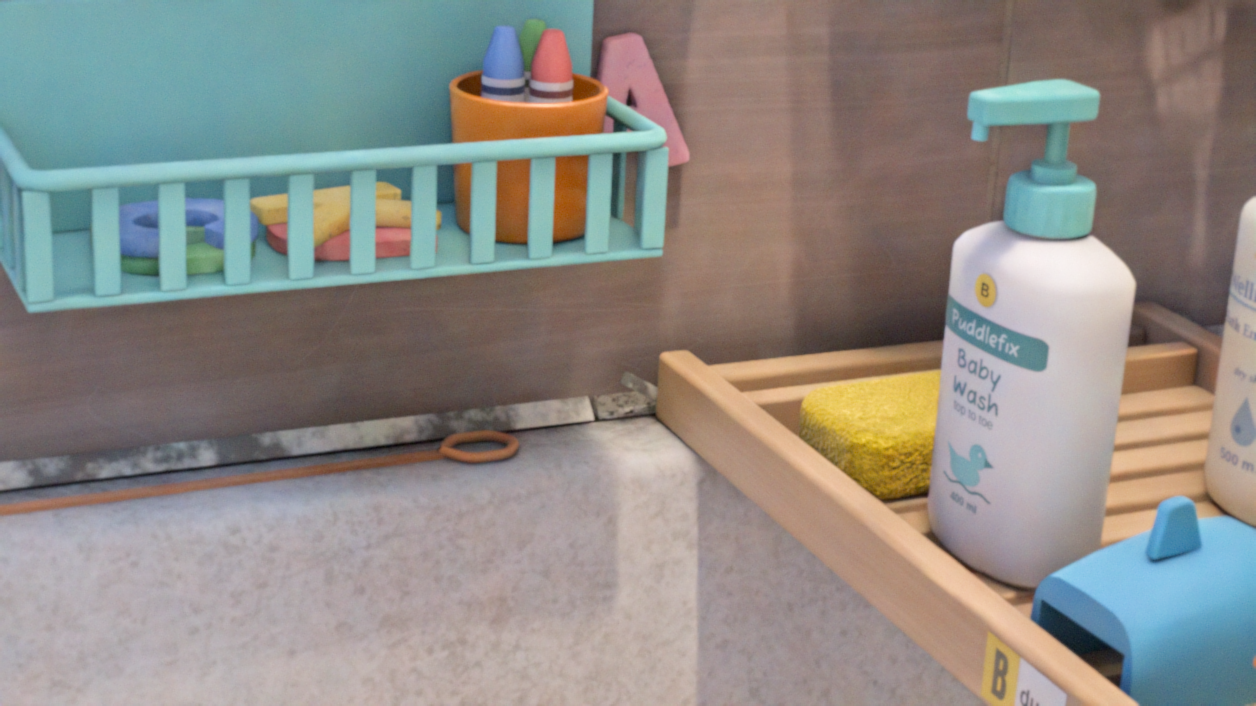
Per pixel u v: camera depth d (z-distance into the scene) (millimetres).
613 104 969
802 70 1059
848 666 1098
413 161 885
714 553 1050
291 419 1014
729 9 1033
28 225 833
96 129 917
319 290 998
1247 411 941
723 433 1003
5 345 949
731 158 1059
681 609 1051
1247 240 931
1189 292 1199
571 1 982
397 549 984
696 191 1058
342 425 1024
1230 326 949
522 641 1021
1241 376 942
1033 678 790
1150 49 1135
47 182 829
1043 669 785
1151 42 1134
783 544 1063
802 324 1107
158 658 952
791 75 1058
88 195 925
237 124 941
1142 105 1145
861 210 1098
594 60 1014
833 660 1094
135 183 843
